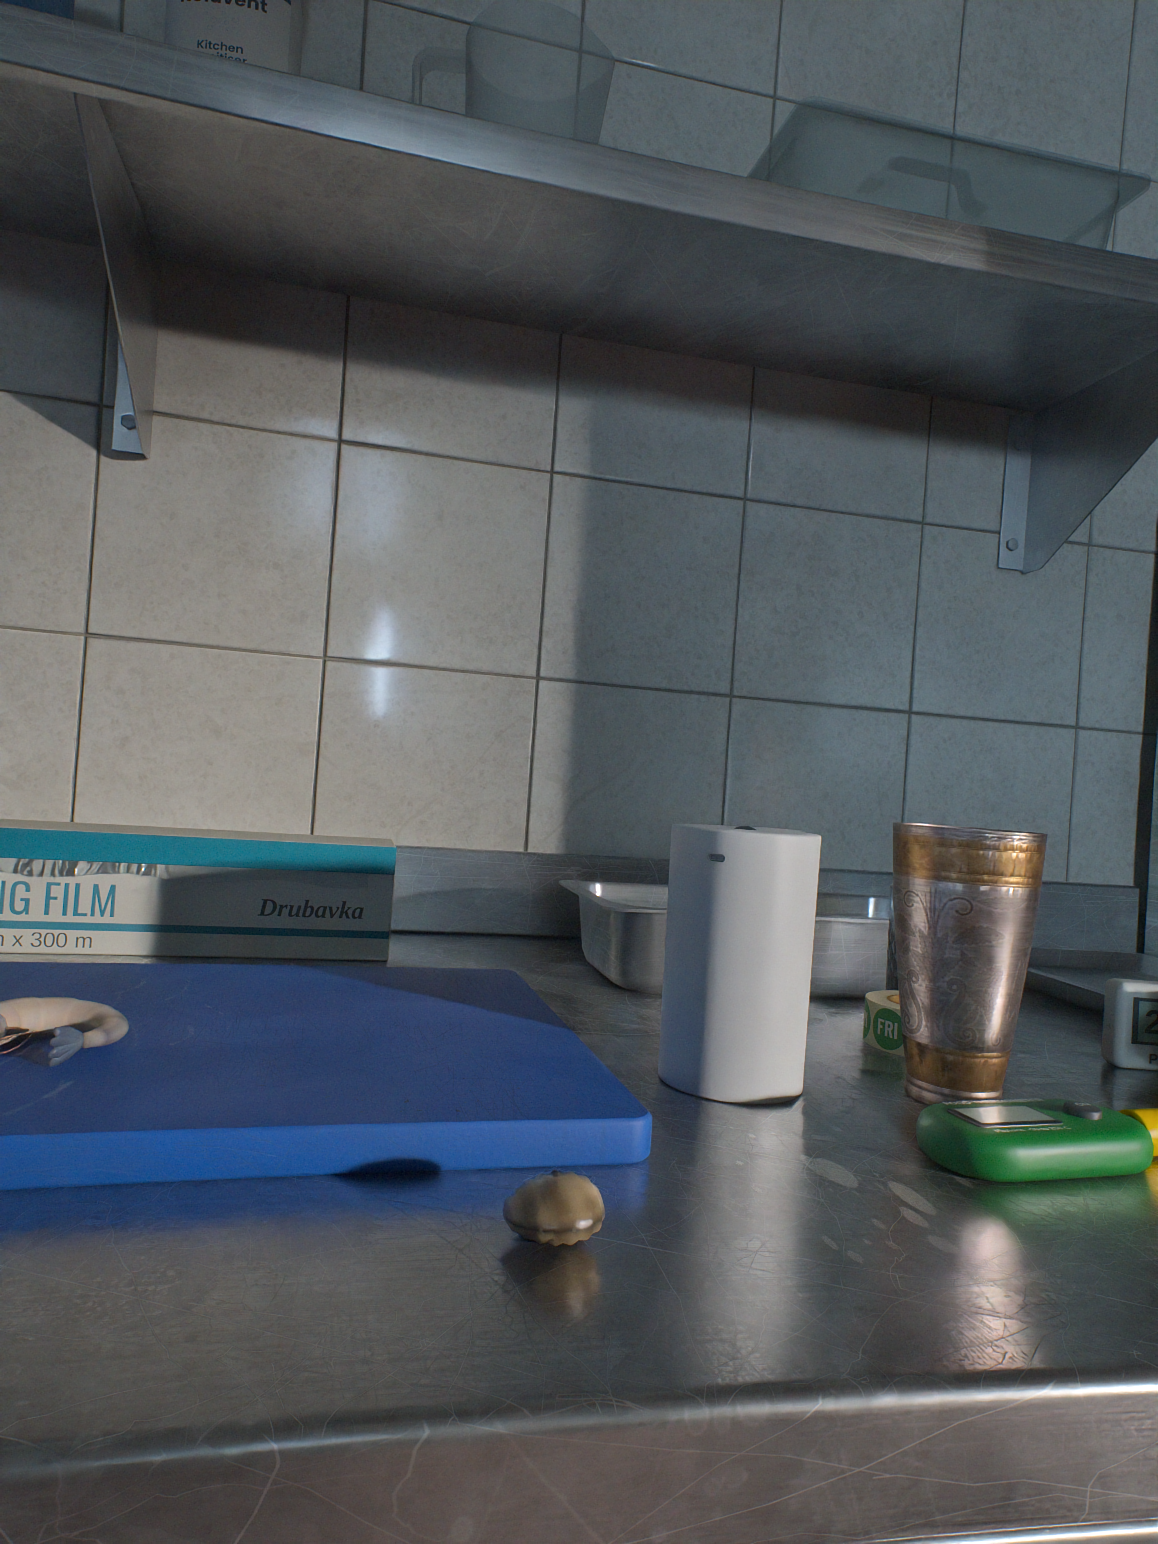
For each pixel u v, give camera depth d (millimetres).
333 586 921
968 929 482
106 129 699
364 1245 310
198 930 739
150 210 809
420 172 729
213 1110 369
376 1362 251
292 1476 224
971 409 1068
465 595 948
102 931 724
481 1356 256
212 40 718
